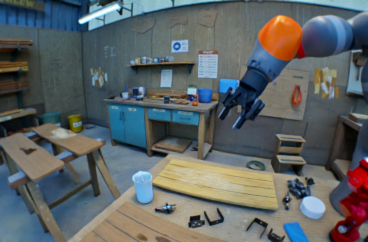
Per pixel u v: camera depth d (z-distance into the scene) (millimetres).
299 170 1857
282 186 704
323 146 1972
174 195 669
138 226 456
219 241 412
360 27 325
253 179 721
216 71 2320
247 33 2000
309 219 483
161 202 622
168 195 667
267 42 378
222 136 2568
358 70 1466
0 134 1859
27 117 2349
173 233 441
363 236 342
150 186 603
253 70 417
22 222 925
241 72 2173
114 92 3209
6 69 1661
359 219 275
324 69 1720
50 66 2658
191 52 2382
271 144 2294
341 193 501
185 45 2379
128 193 657
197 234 440
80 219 1154
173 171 789
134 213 509
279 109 2102
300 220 488
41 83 2689
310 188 661
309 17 1602
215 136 2614
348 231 340
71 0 2794
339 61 1600
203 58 2336
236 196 613
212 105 2071
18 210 1027
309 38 389
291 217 511
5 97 1893
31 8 1958
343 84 1654
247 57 2100
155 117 2176
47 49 2500
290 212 536
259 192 627
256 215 546
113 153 2453
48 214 727
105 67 3139
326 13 1486
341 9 1379
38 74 2442
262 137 2323
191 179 730
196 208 597
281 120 2148
